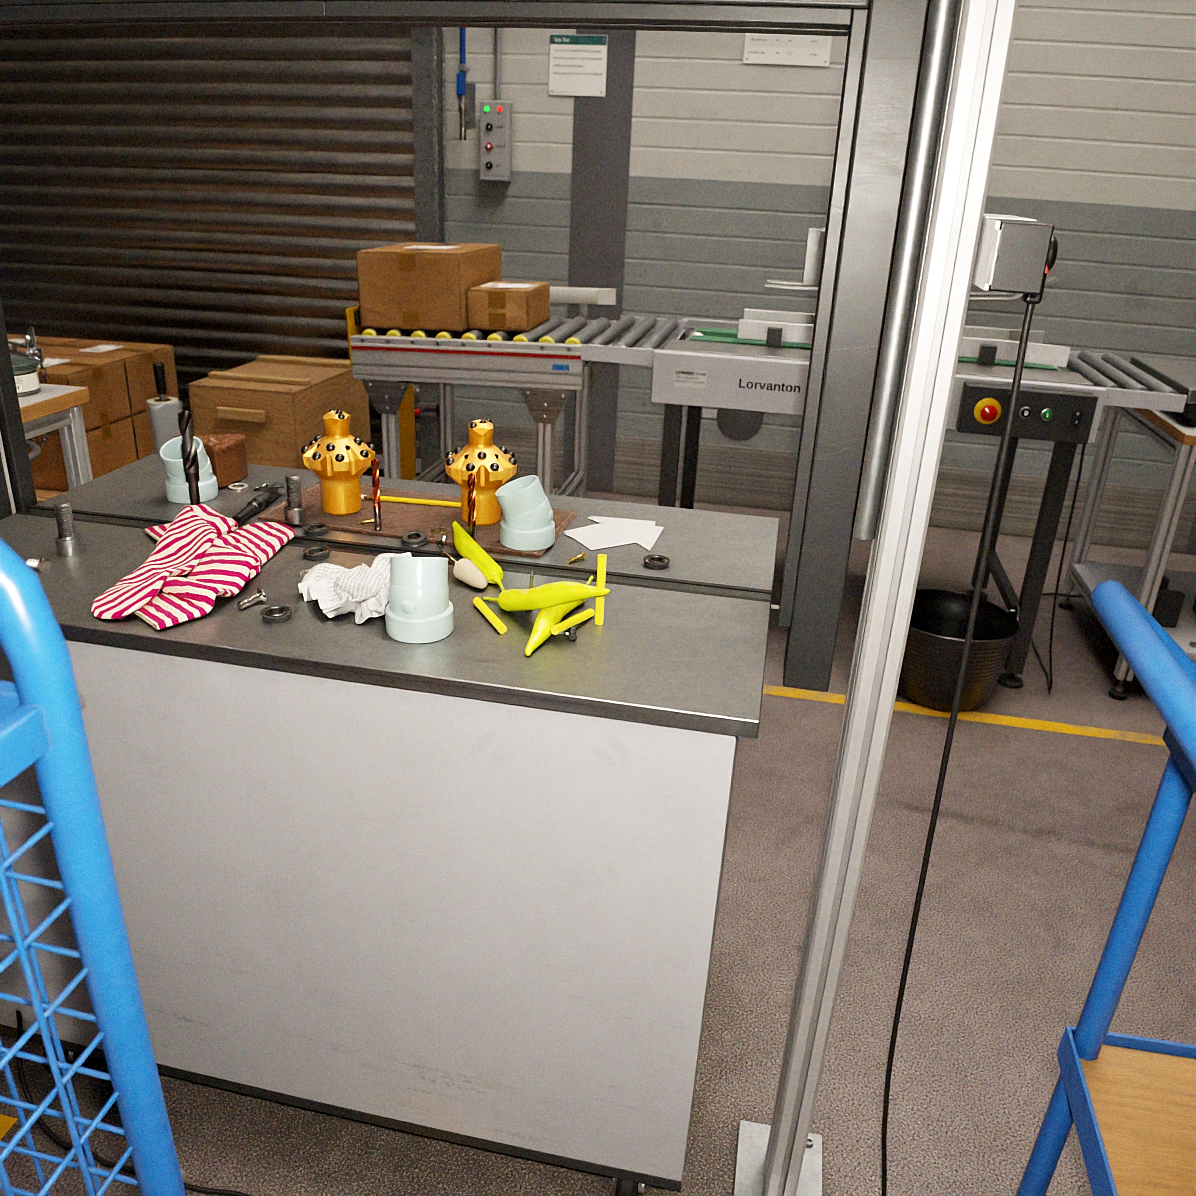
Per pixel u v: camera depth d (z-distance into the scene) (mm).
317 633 1037
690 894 1028
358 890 1121
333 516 1362
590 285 3819
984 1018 1606
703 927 1041
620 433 4030
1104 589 668
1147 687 562
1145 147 3262
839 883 1071
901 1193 1315
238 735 1067
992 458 3769
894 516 890
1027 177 3372
